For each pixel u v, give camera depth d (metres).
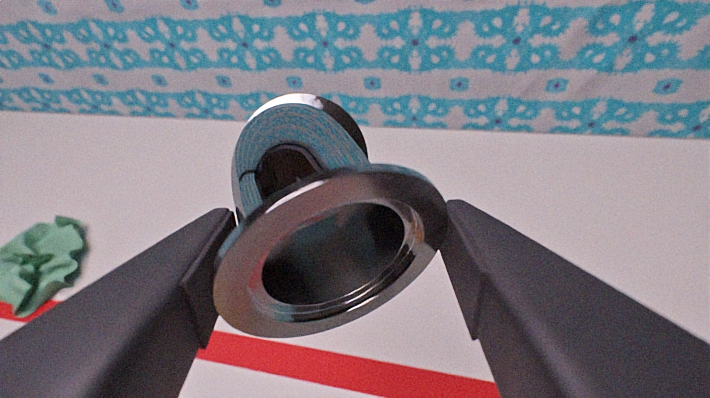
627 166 0.498
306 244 0.109
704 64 0.437
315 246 0.109
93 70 0.657
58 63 0.662
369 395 0.361
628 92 0.482
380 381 0.368
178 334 0.066
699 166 0.483
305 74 0.567
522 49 0.468
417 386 0.360
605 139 0.533
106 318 0.058
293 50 0.539
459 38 0.474
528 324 0.054
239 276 0.070
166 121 0.706
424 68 0.517
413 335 0.392
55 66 0.670
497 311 0.063
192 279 0.070
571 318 0.054
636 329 0.052
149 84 0.654
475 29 0.461
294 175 0.077
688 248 0.414
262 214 0.062
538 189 0.492
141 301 0.061
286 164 0.080
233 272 0.069
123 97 0.694
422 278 0.432
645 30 0.422
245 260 0.068
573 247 0.433
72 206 0.588
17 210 0.598
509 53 0.475
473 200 0.494
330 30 0.503
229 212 0.094
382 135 0.601
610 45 0.442
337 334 0.403
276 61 0.560
